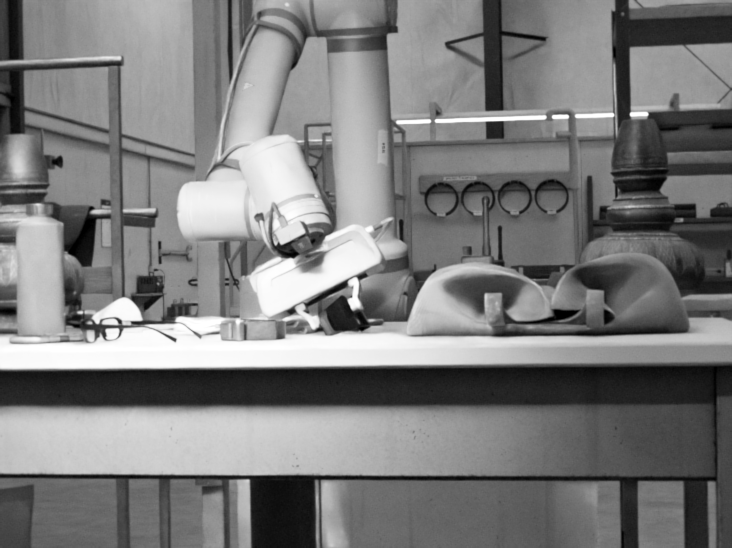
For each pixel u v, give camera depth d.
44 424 1.963
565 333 1.968
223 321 2.002
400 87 18.942
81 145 13.409
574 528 3.891
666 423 1.832
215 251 4.264
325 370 1.901
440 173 10.161
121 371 1.945
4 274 2.349
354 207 2.717
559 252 10.035
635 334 1.967
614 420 1.842
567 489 3.893
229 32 19.270
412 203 10.194
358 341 1.921
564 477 1.872
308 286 2.121
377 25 2.665
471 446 1.871
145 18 15.647
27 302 2.211
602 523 5.548
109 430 1.948
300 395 1.906
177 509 6.066
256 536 2.809
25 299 2.212
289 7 2.651
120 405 1.945
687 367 1.827
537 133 18.670
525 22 18.691
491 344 1.818
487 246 2.438
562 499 3.896
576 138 9.231
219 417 1.924
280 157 2.172
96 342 2.029
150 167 15.538
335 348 1.848
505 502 3.920
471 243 10.131
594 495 3.882
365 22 2.658
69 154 13.091
